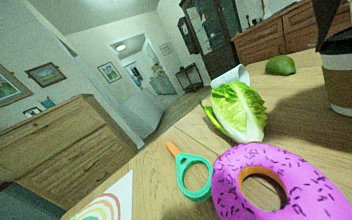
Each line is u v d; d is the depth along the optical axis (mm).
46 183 1040
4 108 1130
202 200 135
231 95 193
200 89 3112
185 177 177
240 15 1583
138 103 2102
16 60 1139
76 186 1157
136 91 2888
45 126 973
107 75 2530
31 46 1179
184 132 291
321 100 178
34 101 1227
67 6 1644
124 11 2367
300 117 170
